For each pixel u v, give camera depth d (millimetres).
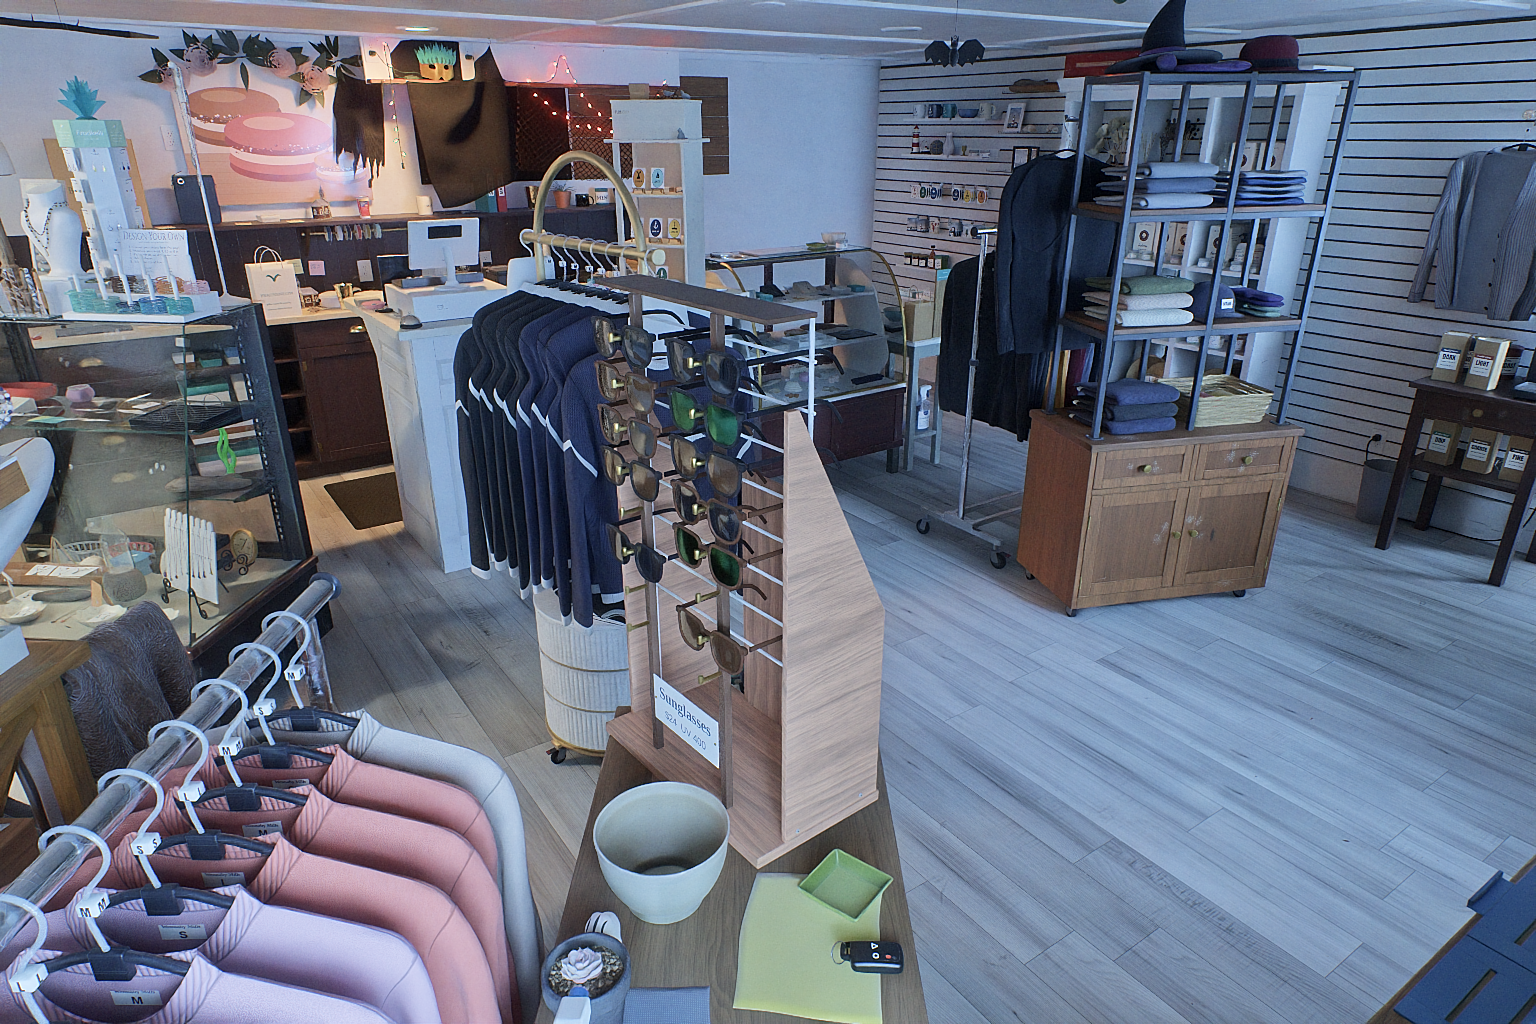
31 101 4401
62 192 2824
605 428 1219
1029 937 2307
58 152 4342
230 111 4806
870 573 4160
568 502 2403
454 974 987
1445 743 3025
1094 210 3400
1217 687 3319
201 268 4963
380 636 3663
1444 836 2635
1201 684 3337
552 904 2407
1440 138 4265
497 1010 1003
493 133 5215
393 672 3423
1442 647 3571
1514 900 1333
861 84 6934
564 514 2639
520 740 3043
